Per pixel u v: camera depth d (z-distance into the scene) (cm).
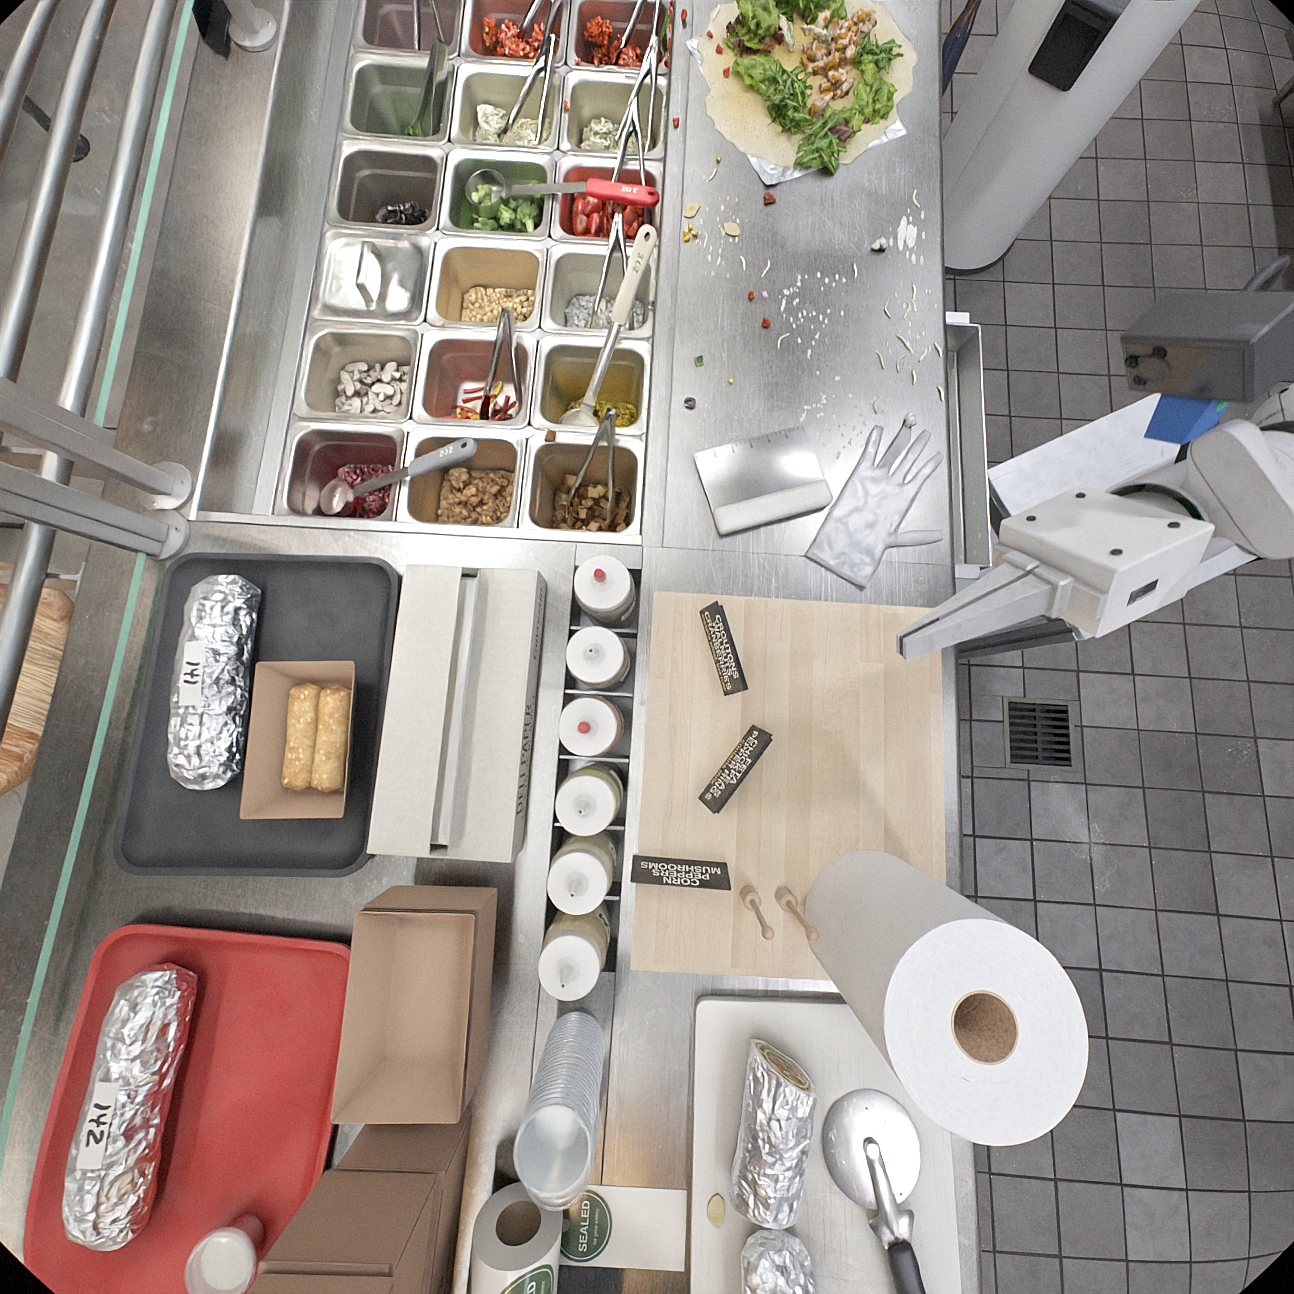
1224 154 175.6
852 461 67.7
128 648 63.2
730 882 59.6
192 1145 55.1
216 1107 55.6
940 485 67.4
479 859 55.1
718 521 64.5
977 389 76.4
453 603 59.3
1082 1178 129.5
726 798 60.8
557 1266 49.7
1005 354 163.8
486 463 83.6
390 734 57.0
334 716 59.1
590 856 52.5
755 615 64.3
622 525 83.8
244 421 72.5
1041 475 85.3
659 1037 57.2
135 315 162.8
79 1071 55.3
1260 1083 133.1
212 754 56.8
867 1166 53.8
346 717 59.9
